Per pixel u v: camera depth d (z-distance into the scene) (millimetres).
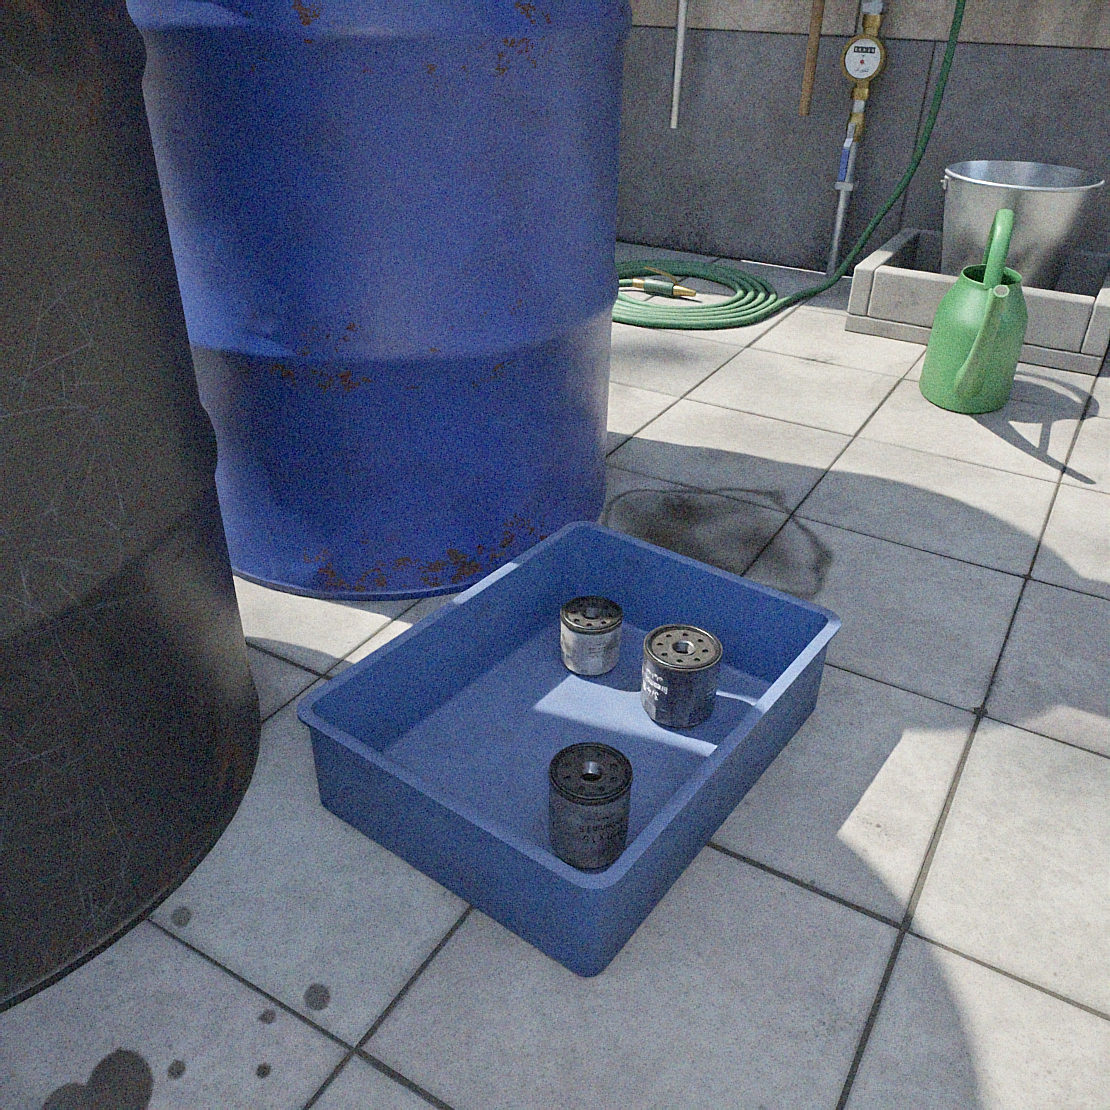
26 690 619
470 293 989
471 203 945
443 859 771
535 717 967
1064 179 1955
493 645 1017
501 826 705
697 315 2026
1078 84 1943
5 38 505
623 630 1094
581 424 1183
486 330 1015
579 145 1004
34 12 522
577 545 1089
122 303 625
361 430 1034
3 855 649
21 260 541
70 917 708
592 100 999
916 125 2122
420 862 796
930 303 1888
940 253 2183
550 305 1056
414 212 929
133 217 633
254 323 987
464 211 945
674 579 1033
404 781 742
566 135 981
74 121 562
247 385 1028
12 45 508
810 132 2239
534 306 1039
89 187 581
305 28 832
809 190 2297
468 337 1008
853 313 1973
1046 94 1978
